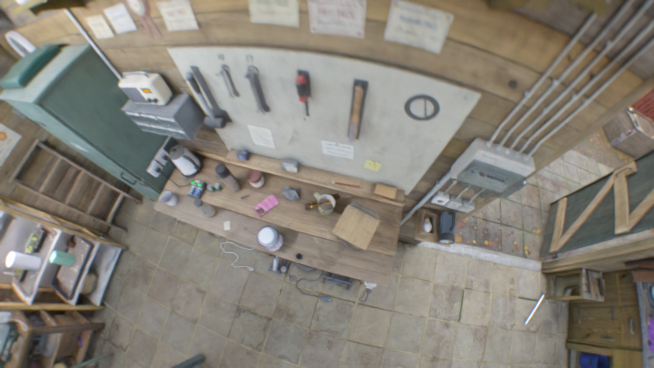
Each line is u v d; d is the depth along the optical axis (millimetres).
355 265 1230
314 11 491
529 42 376
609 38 272
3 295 990
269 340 1773
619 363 975
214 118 950
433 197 1154
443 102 612
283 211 1365
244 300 1920
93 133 844
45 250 1204
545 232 2140
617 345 1067
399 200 1150
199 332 1770
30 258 1079
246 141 1168
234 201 1393
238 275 2016
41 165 1277
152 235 2161
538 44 370
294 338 1785
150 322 1770
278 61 646
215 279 1993
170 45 676
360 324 1837
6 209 853
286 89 754
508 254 2056
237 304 1902
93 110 810
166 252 2086
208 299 1908
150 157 1276
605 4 150
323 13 490
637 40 235
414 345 1739
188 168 1394
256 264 2066
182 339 1728
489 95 551
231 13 533
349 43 557
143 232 2171
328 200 1376
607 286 1356
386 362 1684
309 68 646
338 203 1387
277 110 873
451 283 1966
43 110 589
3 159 957
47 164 1330
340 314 1878
